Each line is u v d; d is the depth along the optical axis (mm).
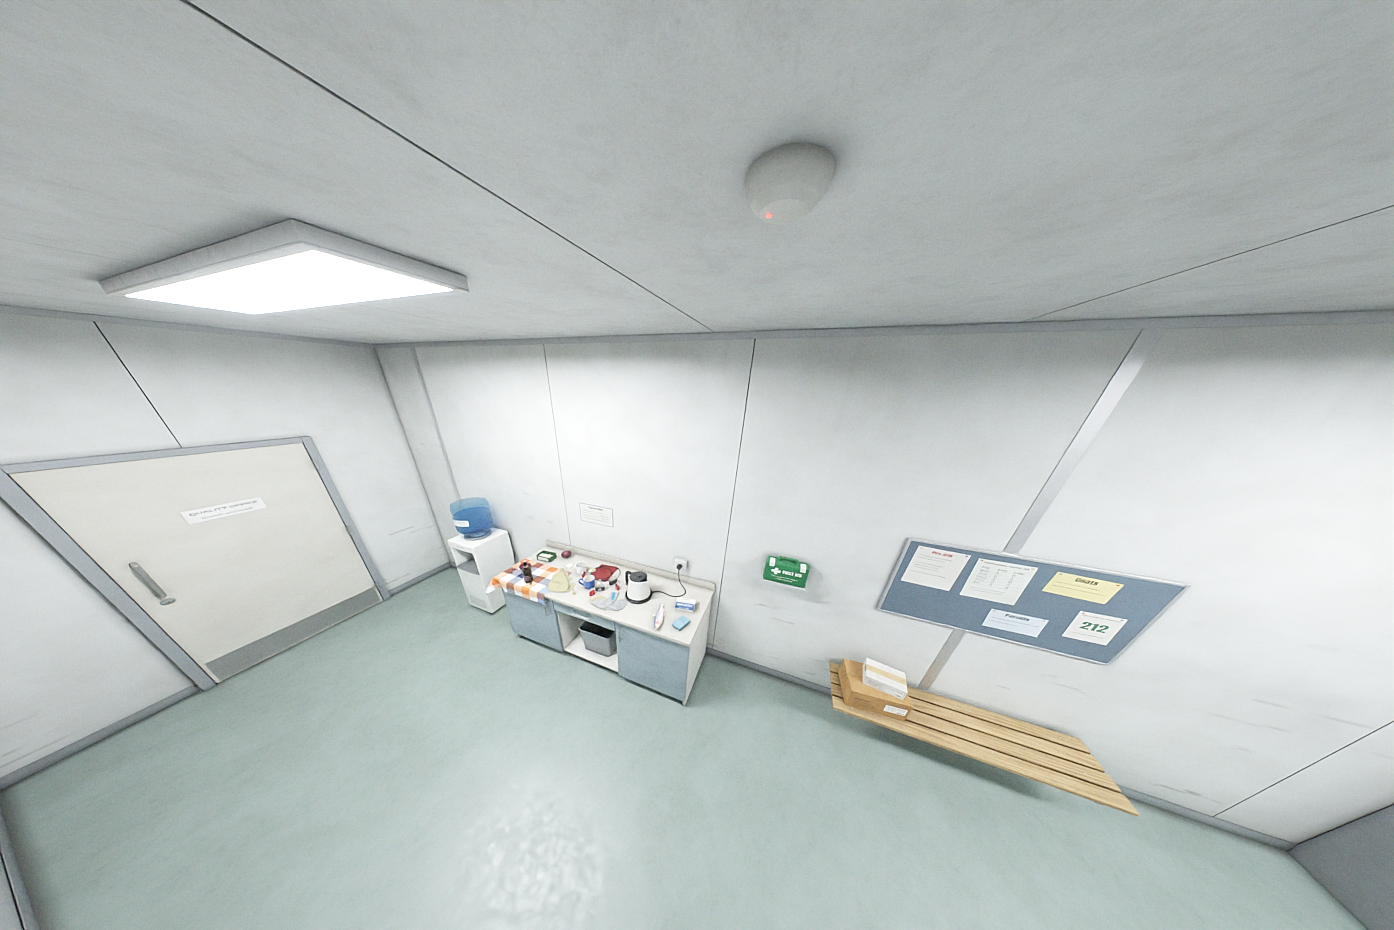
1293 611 1120
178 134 338
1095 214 435
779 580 1778
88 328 1487
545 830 1428
